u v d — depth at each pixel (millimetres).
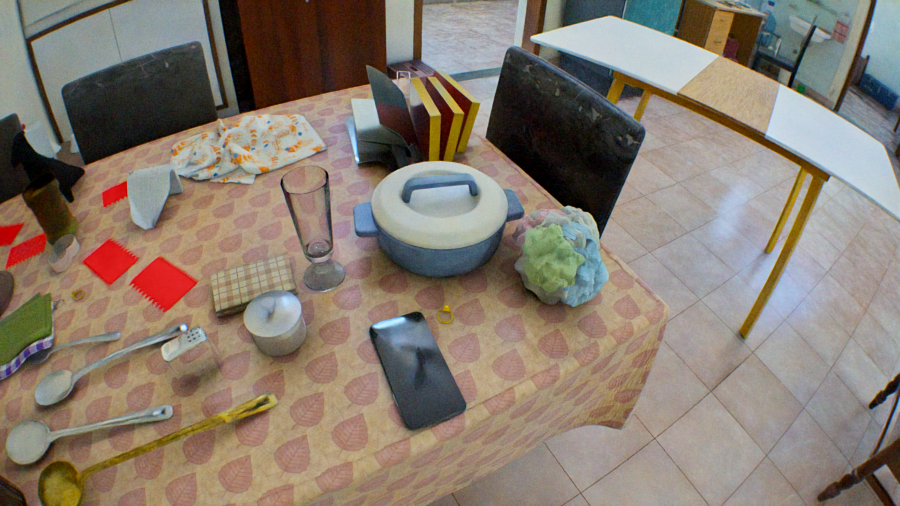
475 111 811
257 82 2103
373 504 512
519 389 506
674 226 1942
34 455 359
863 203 2328
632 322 584
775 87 1420
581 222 557
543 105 808
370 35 2252
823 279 1738
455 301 598
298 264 631
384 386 500
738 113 1135
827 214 2158
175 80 908
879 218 2218
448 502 1066
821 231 2023
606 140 685
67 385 441
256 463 419
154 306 555
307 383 496
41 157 616
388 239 588
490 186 641
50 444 380
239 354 515
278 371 504
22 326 485
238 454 423
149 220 670
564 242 523
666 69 1335
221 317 553
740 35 3616
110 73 816
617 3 2458
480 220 585
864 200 2362
